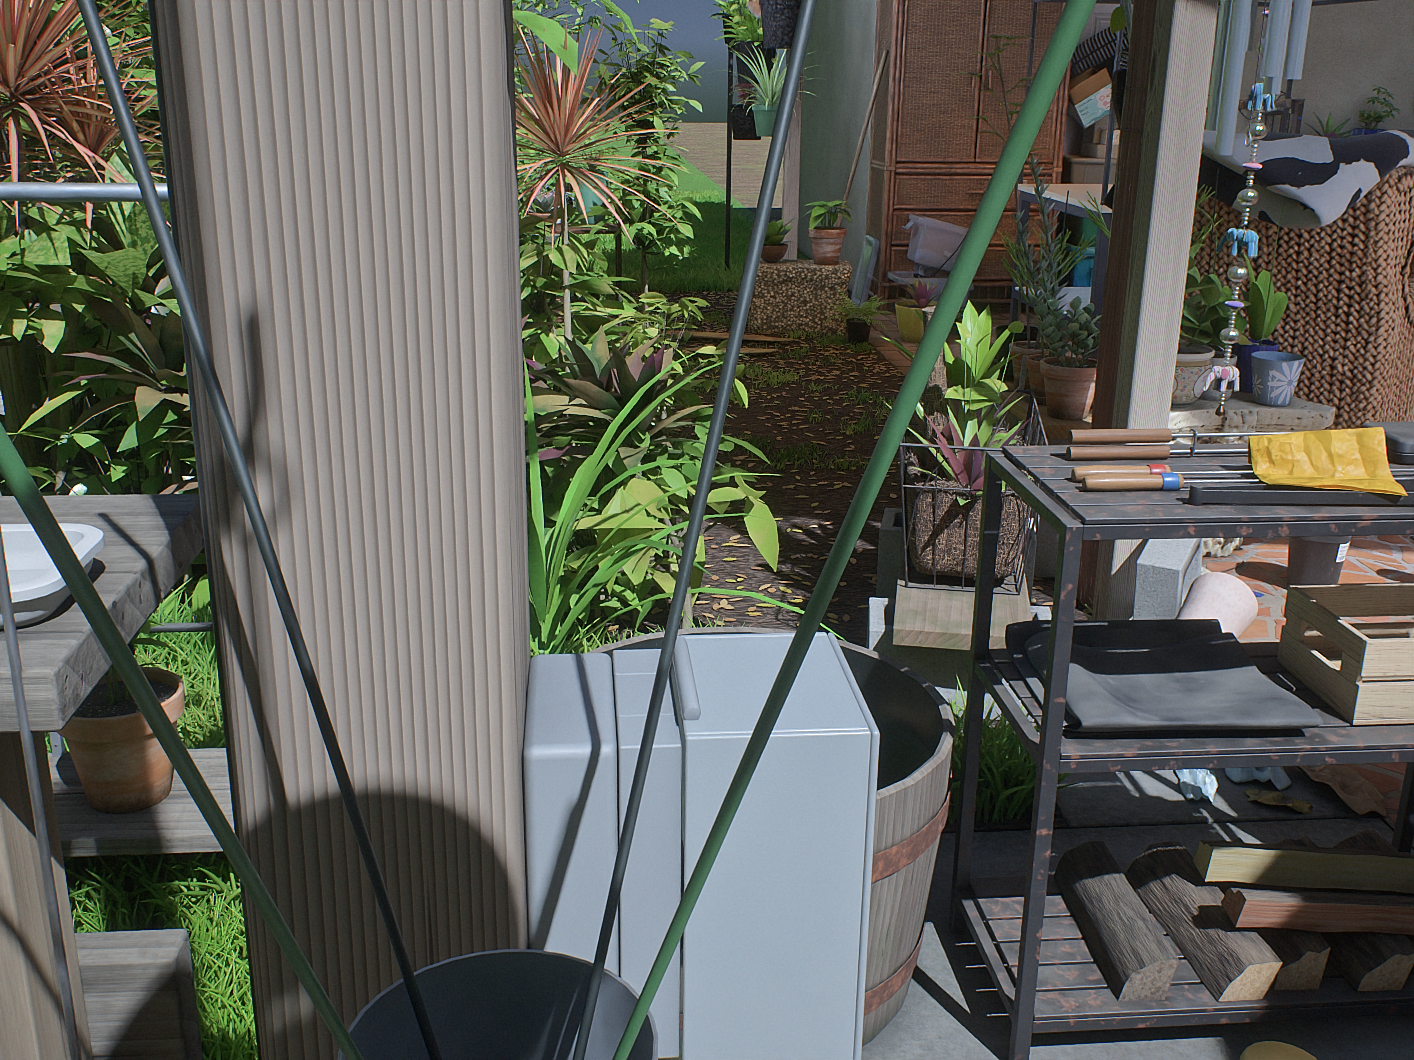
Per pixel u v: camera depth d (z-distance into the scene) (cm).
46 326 309.4
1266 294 387.8
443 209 37.7
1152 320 294.8
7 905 44.1
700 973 46.4
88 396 375.8
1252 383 375.6
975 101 748.0
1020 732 182.8
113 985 50.4
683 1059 47.4
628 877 45.3
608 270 898.0
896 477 464.6
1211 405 373.4
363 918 44.3
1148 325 295.0
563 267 343.1
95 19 34.3
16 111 320.9
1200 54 278.5
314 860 43.5
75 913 204.9
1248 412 368.7
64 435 329.5
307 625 41.1
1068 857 214.4
